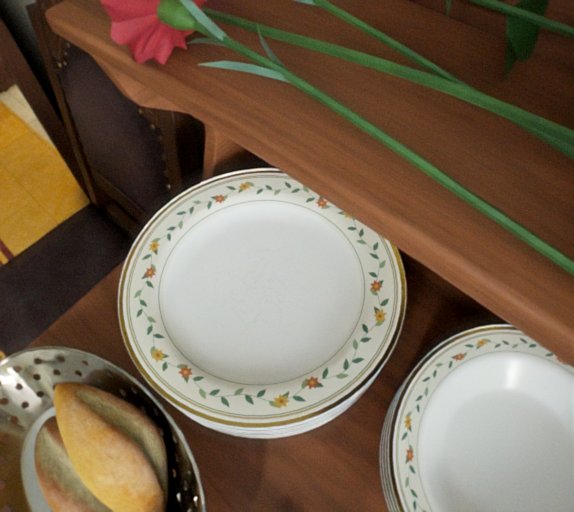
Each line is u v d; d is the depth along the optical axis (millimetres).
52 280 870
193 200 441
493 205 169
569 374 343
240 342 378
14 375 382
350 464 382
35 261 890
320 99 174
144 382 427
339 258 417
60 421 317
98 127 691
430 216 167
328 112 200
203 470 383
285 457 387
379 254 401
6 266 894
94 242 915
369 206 173
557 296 148
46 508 356
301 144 189
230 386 345
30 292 853
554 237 161
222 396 339
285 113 200
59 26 264
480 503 322
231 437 398
